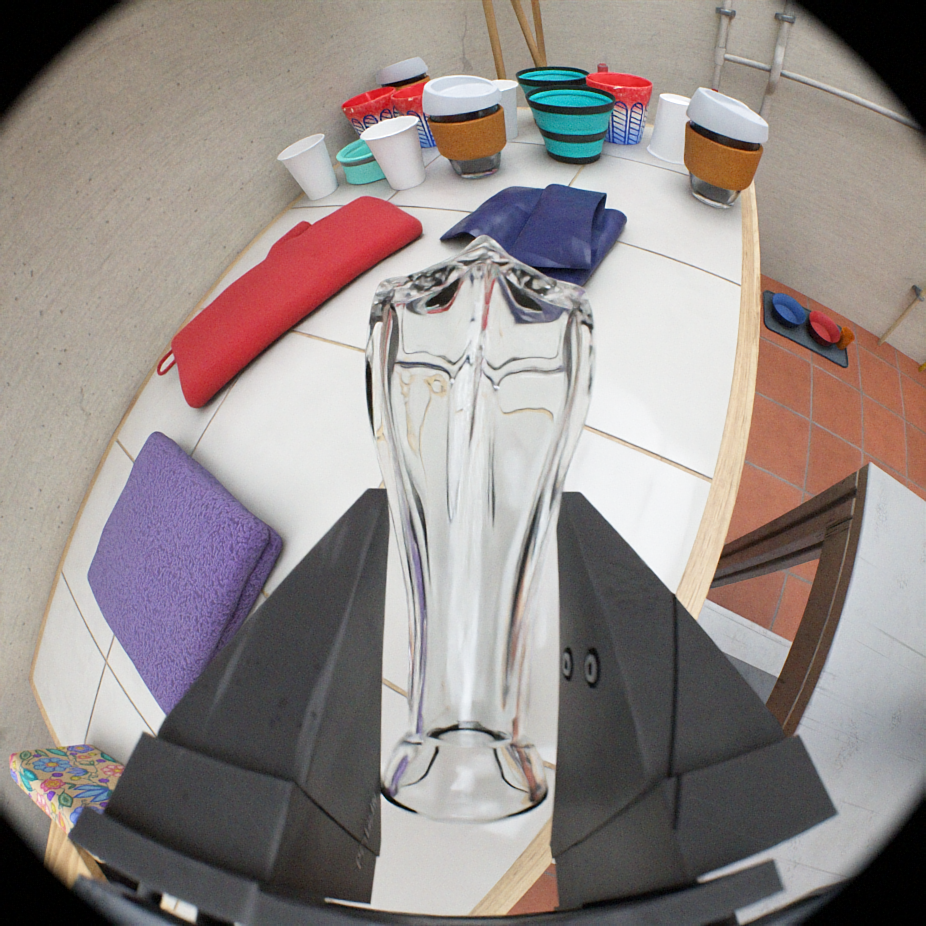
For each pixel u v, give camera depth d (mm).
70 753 189
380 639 89
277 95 349
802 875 88
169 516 253
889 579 144
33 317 232
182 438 333
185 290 408
